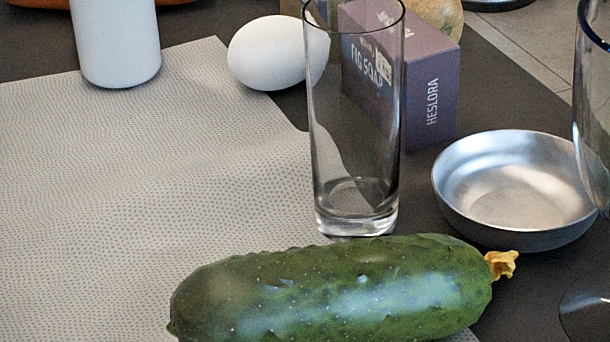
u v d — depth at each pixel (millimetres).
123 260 533
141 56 654
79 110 648
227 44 709
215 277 426
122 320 499
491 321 491
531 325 488
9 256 539
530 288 508
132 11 636
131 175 590
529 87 652
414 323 446
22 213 566
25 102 658
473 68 672
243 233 547
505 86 654
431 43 581
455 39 670
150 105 650
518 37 2337
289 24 638
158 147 613
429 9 656
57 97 662
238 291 421
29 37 728
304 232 546
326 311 428
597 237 536
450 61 580
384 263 444
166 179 563
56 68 693
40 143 621
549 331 484
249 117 635
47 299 513
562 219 542
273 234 546
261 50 630
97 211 551
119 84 659
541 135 561
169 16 744
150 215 549
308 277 430
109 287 518
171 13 748
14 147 619
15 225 558
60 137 626
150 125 632
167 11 751
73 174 595
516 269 519
